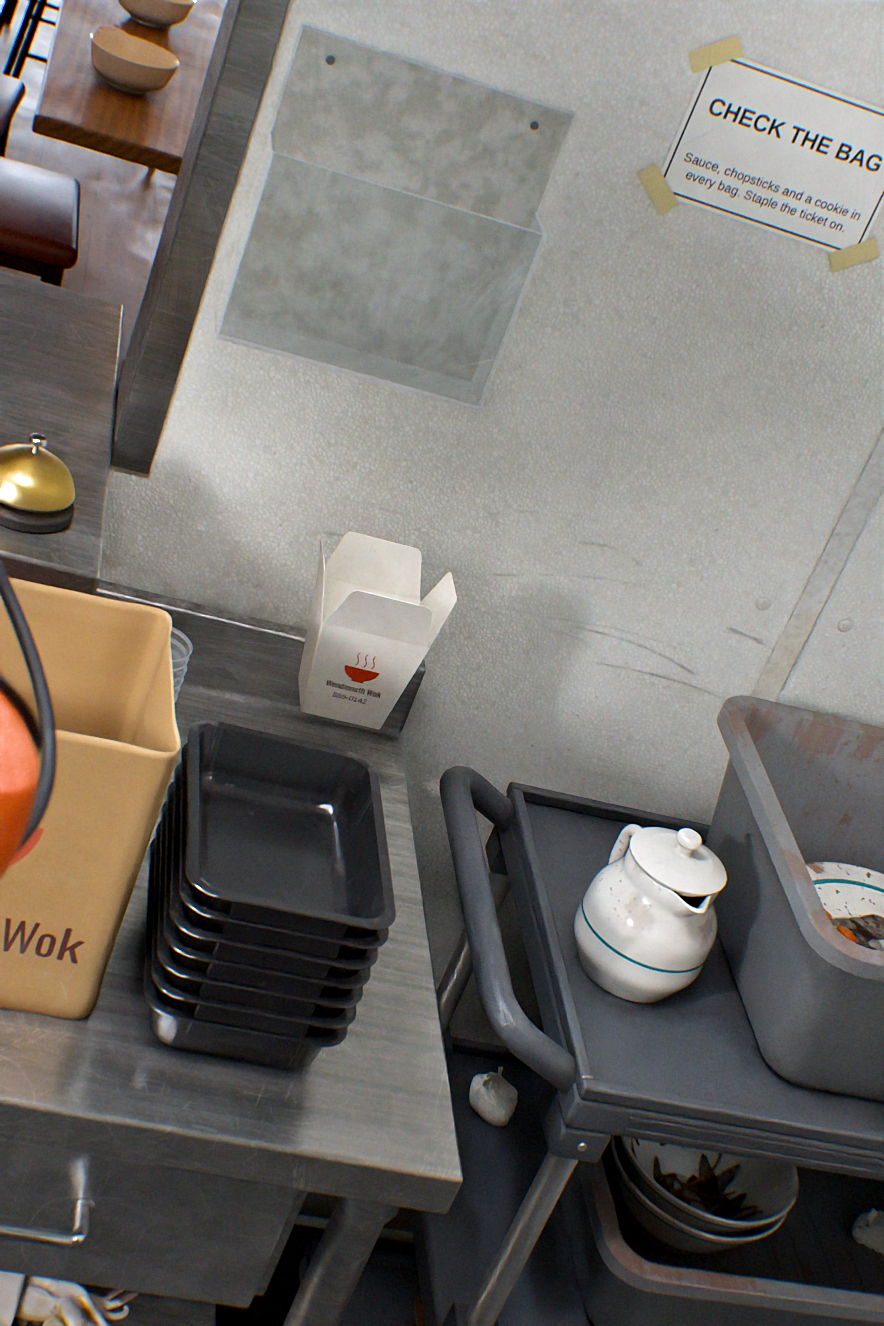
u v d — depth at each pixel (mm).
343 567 1797
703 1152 2096
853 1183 2225
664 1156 2086
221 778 1603
